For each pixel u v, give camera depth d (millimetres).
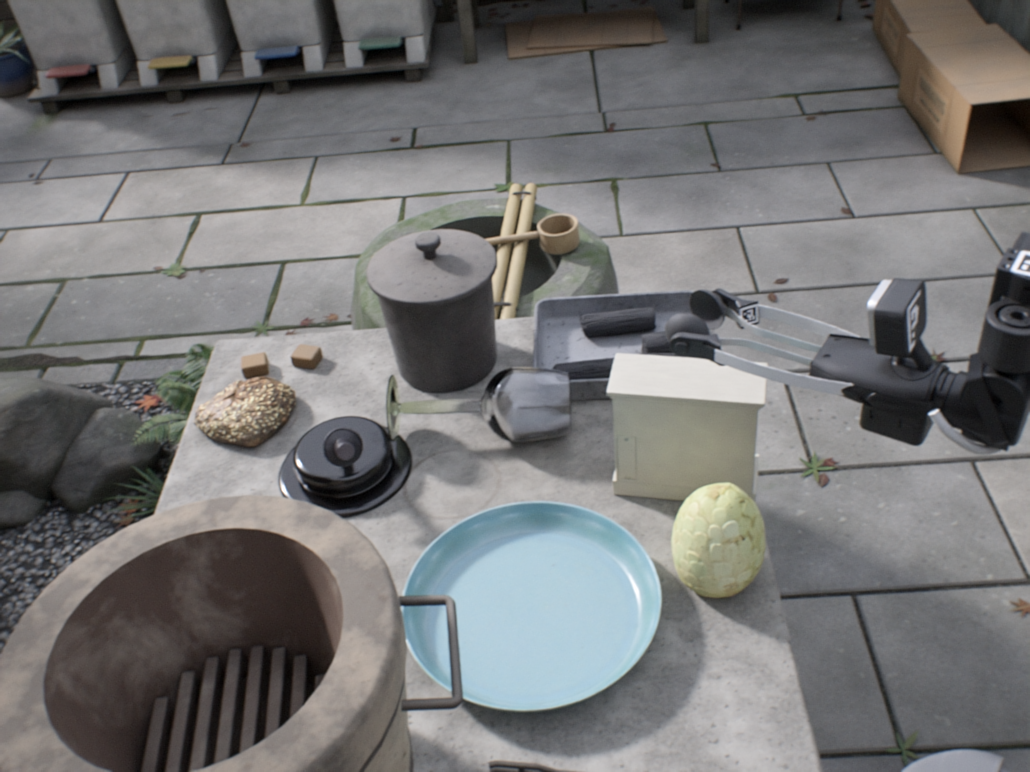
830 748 1605
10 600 1990
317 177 3193
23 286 2866
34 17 3563
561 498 1124
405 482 1163
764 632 969
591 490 1129
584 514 1067
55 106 3729
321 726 666
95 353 2587
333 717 671
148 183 3266
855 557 1883
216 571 826
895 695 1666
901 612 1785
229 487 1185
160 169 3339
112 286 2819
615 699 929
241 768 649
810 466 2063
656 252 2703
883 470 2040
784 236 2705
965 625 1753
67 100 3821
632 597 1005
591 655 958
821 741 1615
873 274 2541
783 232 2720
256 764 650
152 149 3454
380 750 717
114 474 2157
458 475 1166
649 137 3193
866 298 2470
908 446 2085
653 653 963
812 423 2162
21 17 3562
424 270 1206
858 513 1962
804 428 2155
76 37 3611
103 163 3402
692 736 895
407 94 3597
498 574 1041
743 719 903
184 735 799
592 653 960
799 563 1884
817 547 1908
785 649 953
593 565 1039
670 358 1064
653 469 1084
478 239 1263
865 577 1846
